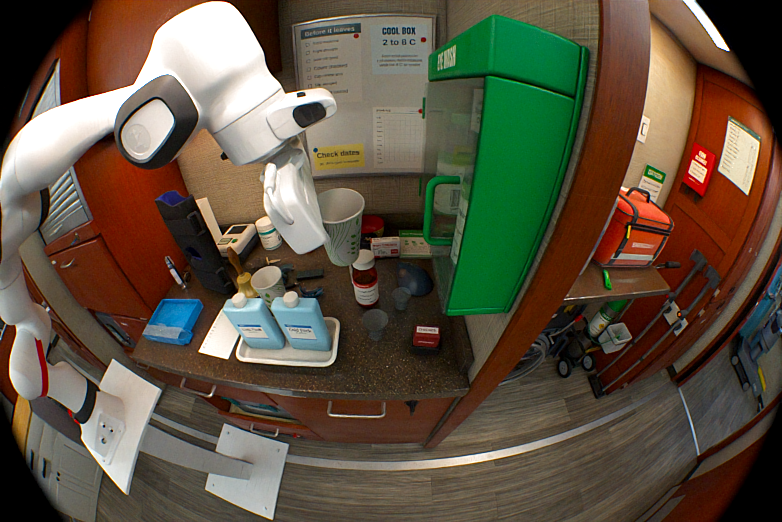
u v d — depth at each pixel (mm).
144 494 548
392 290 646
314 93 199
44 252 304
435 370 476
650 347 830
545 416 1115
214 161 659
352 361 493
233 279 681
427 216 231
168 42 76
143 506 477
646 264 591
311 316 416
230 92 142
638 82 84
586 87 116
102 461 187
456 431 1119
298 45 442
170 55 87
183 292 635
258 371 464
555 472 855
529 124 145
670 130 461
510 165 170
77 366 988
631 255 554
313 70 499
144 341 480
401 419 646
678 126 428
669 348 700
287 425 816
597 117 118
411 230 848
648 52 59
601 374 1217
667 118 432
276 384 446
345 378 464
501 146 159
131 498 467
